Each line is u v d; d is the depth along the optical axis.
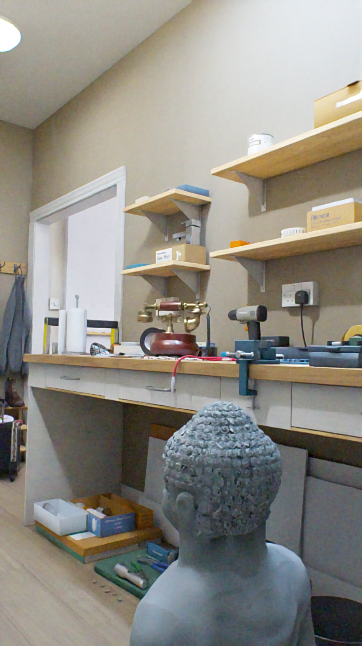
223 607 0.745
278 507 1.953
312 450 1.938
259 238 2.197
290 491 1.921
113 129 3.206
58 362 2.296
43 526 2.453
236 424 0.818
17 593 1.875
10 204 4.094
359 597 1.641
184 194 2.347
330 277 1.908
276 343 1.877
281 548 0.913
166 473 0.834
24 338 4.010
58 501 2.582
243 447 0.787
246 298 2.242
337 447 1.854
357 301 1.815
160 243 2.762
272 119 2.168
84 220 4.424
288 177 2.086
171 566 0.848
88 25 2.850
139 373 1.844
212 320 2.409
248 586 0.785
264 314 1.957
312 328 1.962
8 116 3.995
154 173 2.834
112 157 3.201
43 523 2.406
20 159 4.153
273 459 0.803
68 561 2.164
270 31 2.198
